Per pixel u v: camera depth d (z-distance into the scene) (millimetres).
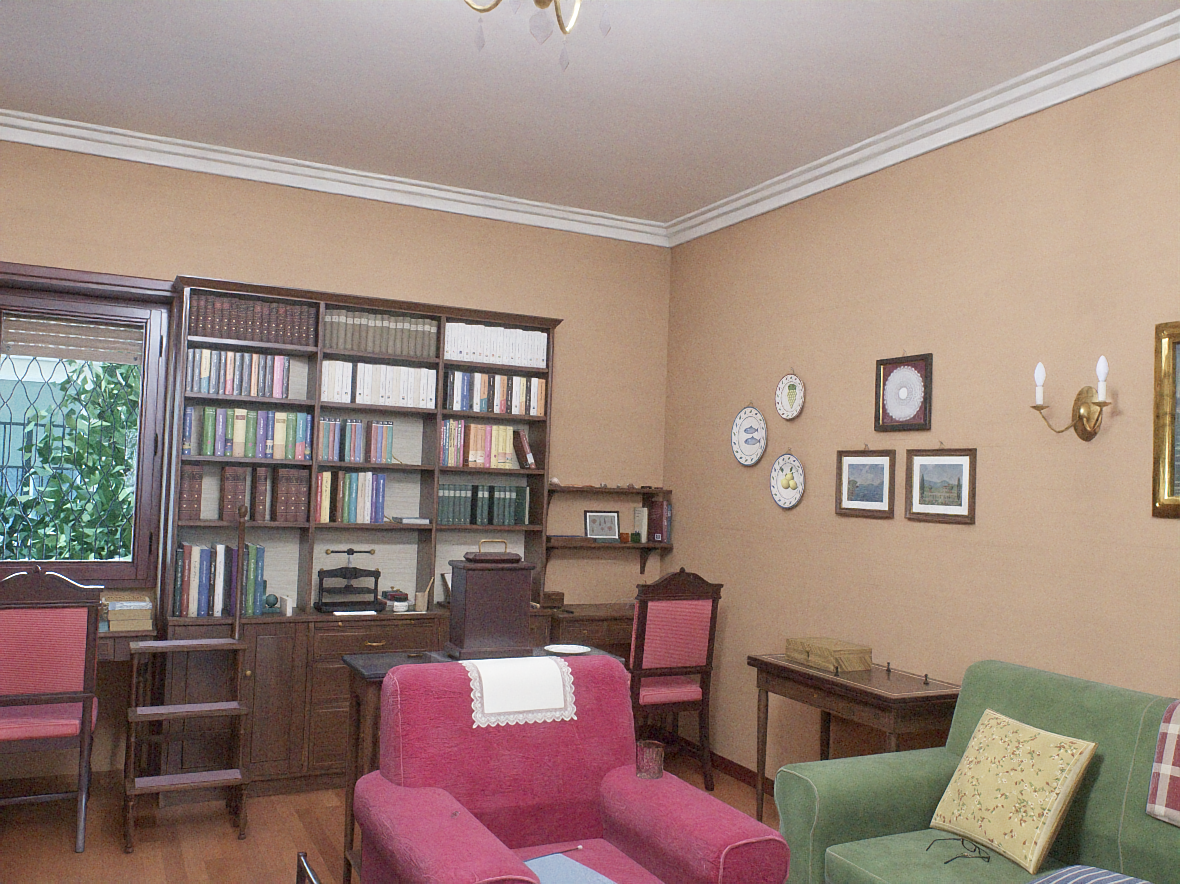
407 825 2483
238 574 4292
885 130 4089
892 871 2746
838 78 3591
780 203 4842
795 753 4577
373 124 4246
